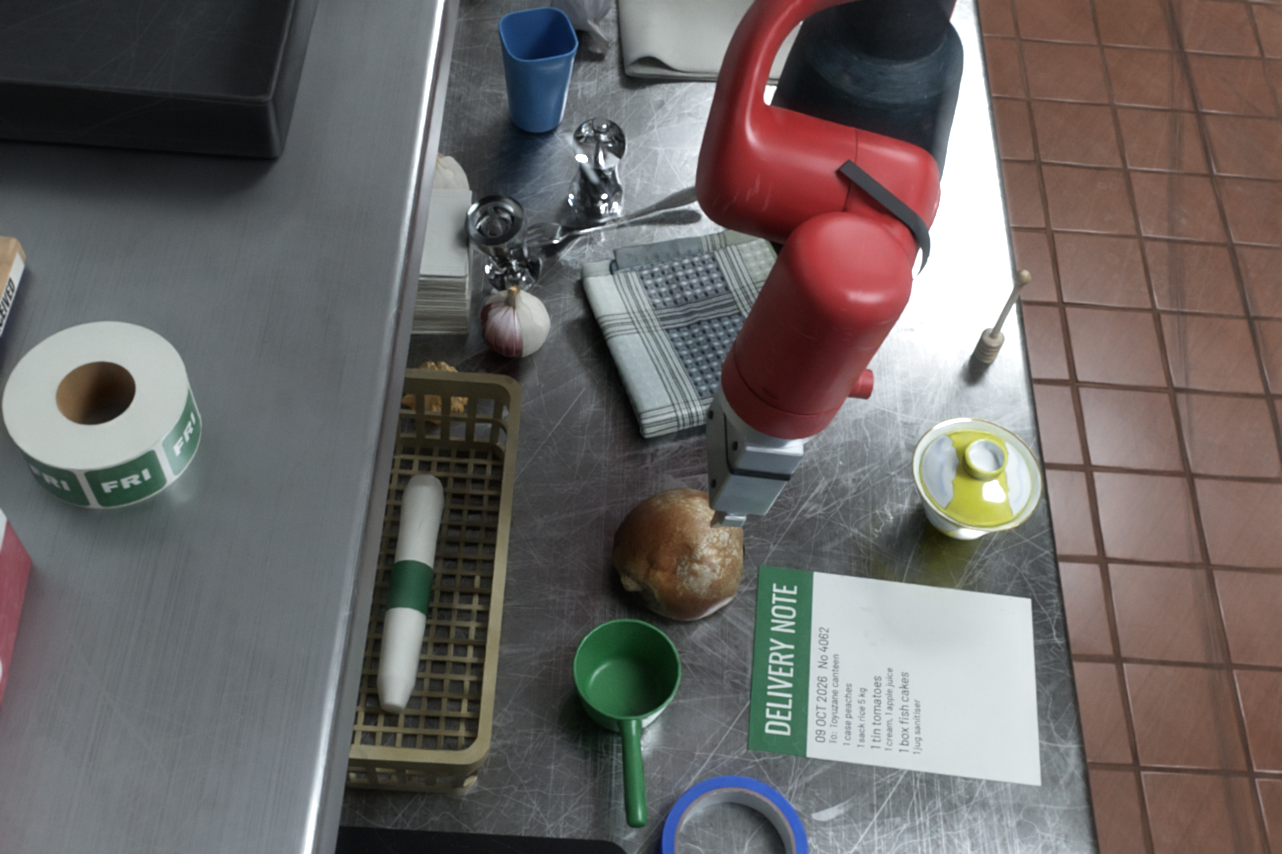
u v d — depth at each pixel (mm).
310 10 633
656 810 990
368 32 644
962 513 1062
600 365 1190
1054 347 2377
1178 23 2839
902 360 1215
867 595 1091
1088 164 2612
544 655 1047
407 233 585
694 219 1284
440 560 1079
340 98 621
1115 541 2184
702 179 818
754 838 985
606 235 1267
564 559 1090
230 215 581
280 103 586
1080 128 2661
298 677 477
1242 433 2311
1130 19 2836
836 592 1090
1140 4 2862
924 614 1086
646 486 1130
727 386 860
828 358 788
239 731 465
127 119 580
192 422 512
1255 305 2458
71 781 453
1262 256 2520
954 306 1251
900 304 768
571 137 1328
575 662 994
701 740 1020
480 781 993
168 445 498
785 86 1173
